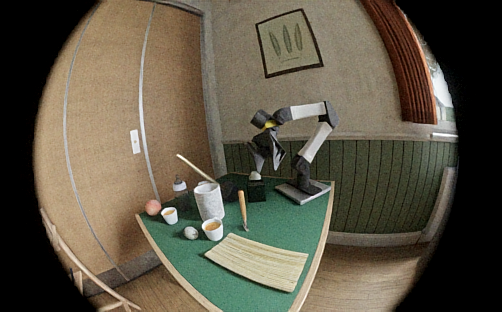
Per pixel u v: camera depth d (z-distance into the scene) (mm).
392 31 235
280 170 1102
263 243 345
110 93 563
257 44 943
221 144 1405
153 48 751
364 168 703
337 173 831
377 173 643
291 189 626
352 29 475
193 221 482
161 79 881
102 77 476
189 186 1153
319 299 453
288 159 1041
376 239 638
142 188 809
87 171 464
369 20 344
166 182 976
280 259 269
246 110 1171
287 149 1029
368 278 414
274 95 992
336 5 440
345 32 520
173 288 616
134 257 645
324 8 512
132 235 684
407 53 230
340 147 788
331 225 908
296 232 364
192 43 1053
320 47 680
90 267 281
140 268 653
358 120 678
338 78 685
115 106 615
